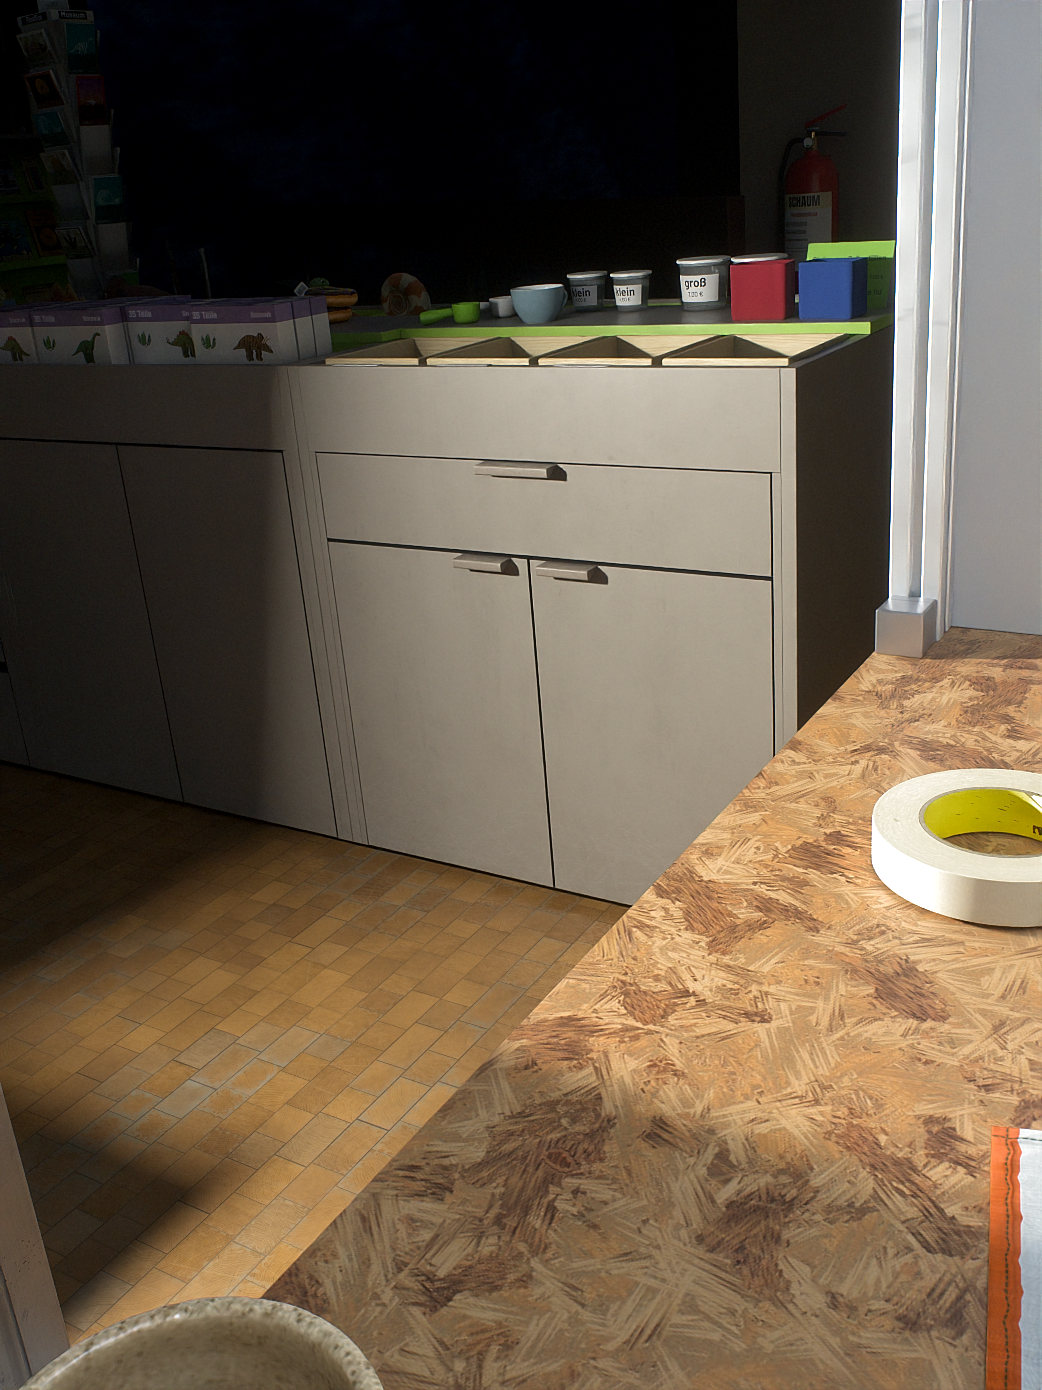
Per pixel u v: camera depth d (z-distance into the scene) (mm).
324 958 2184
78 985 2166
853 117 3640
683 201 4101
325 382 2169
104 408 2456
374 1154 1735
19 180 6637
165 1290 1547
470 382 2025
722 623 1945
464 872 2415
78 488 2568
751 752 1996
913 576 1040
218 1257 1588
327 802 2516
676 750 2064
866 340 1986
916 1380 425
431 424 2089
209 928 2302
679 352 1982
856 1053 580
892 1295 457
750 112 3777
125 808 2784
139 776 2784
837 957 649
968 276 972
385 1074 1888
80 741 2849
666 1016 616
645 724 2078
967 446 1015
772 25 3665
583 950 2145
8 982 2191
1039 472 994
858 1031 594
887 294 2144
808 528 1874
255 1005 2073
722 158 9877
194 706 2615
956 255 943
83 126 4345
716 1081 570
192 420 2352
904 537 1024
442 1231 501
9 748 2997
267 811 2613
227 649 2510
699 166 9986
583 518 2005
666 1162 526
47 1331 1003
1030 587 1027
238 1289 1539
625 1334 451
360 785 2456
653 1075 577
